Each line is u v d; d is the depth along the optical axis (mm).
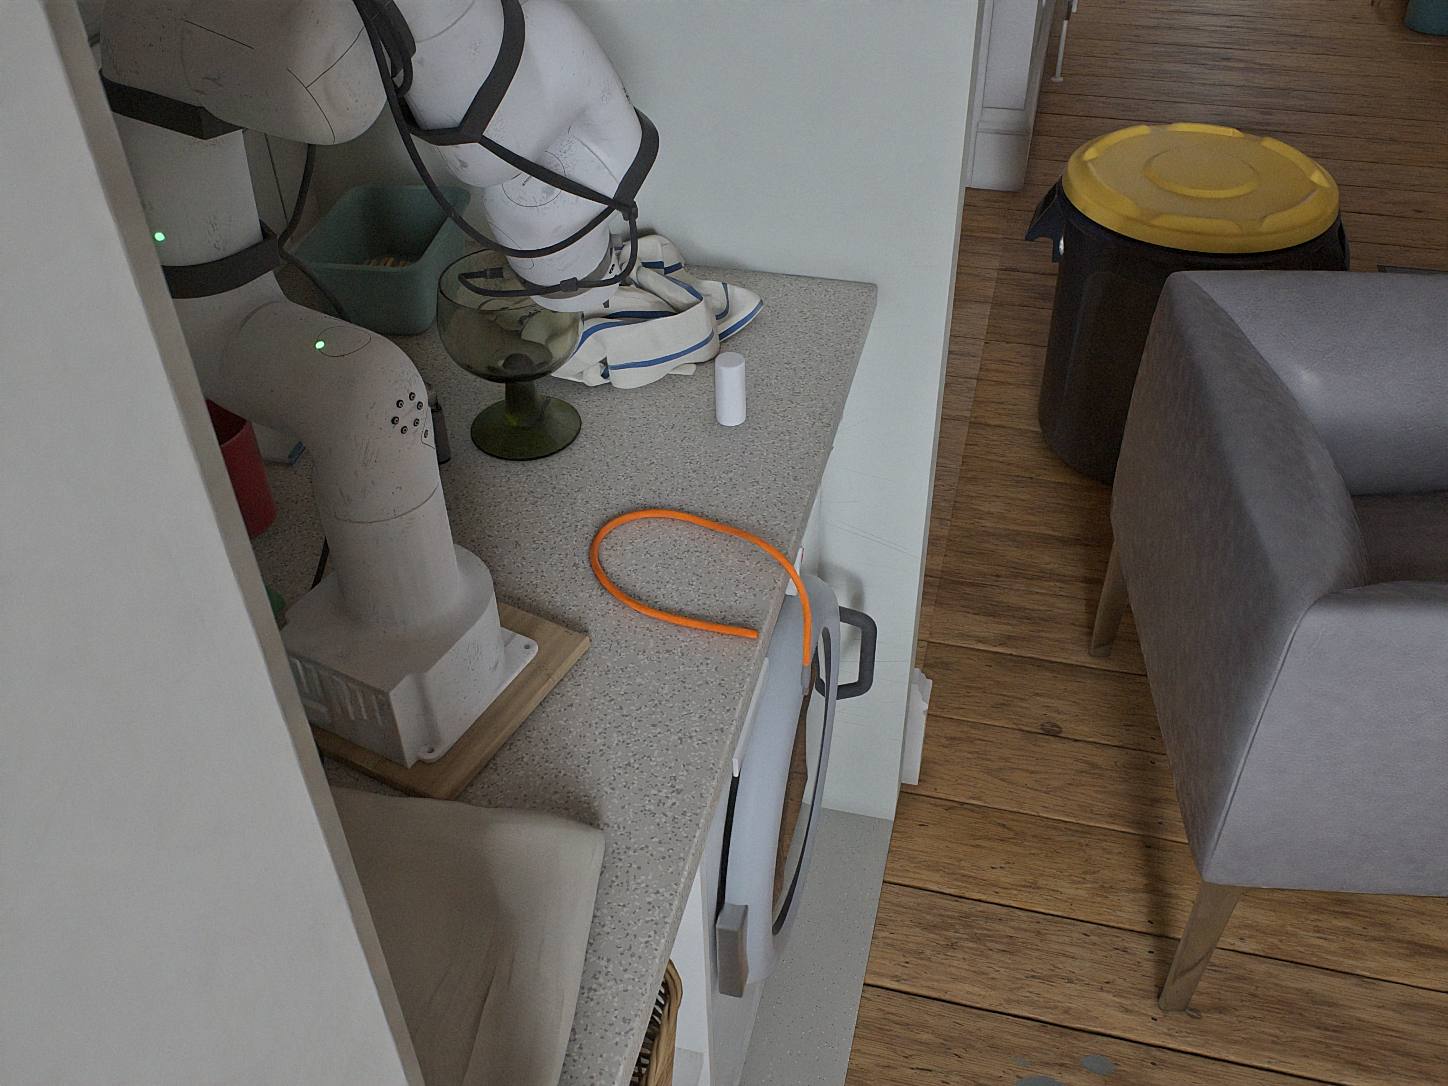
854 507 1625
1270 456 1463
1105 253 2319
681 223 1437
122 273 129
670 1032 1001
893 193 1354
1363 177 3632
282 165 1447
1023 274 3252
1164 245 2223
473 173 824
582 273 940
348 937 200
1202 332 1663
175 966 155
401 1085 229
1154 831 1959
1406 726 1339
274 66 656
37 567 123
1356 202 3518
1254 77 4200
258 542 1104
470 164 816
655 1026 1107
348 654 878
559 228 881
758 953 1328
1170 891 1878
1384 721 1337
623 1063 746
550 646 987
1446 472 1774
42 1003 133
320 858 187
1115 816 1981
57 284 120
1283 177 2344
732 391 1196
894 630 1738
